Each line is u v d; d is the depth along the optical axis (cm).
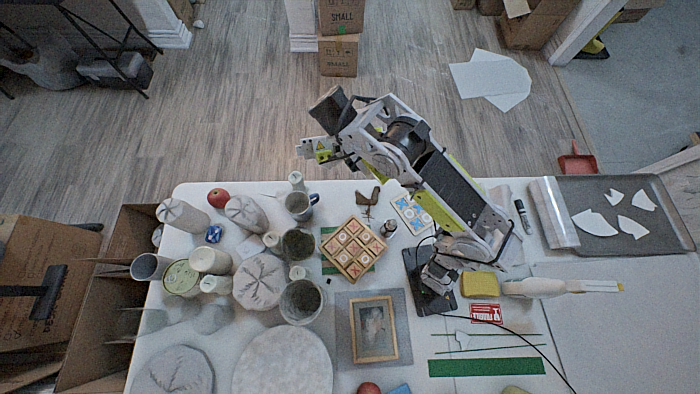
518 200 86.7
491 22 235.3
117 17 189.5
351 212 85.2
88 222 155.8
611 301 76.6
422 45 221.4
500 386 68.4
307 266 78.4
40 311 111.3
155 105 189.5
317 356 67.2
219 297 74.4
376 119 190.8
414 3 242.1
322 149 47.8
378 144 29.9
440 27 230.7
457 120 192.7
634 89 209.7
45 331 120.6
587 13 185.1
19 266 112.1
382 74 207.6
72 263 134.1
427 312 73.6
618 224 86.3
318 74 205.6
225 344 70.1
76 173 167.5
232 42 216.0
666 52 227.3
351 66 195.2
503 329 73.5
